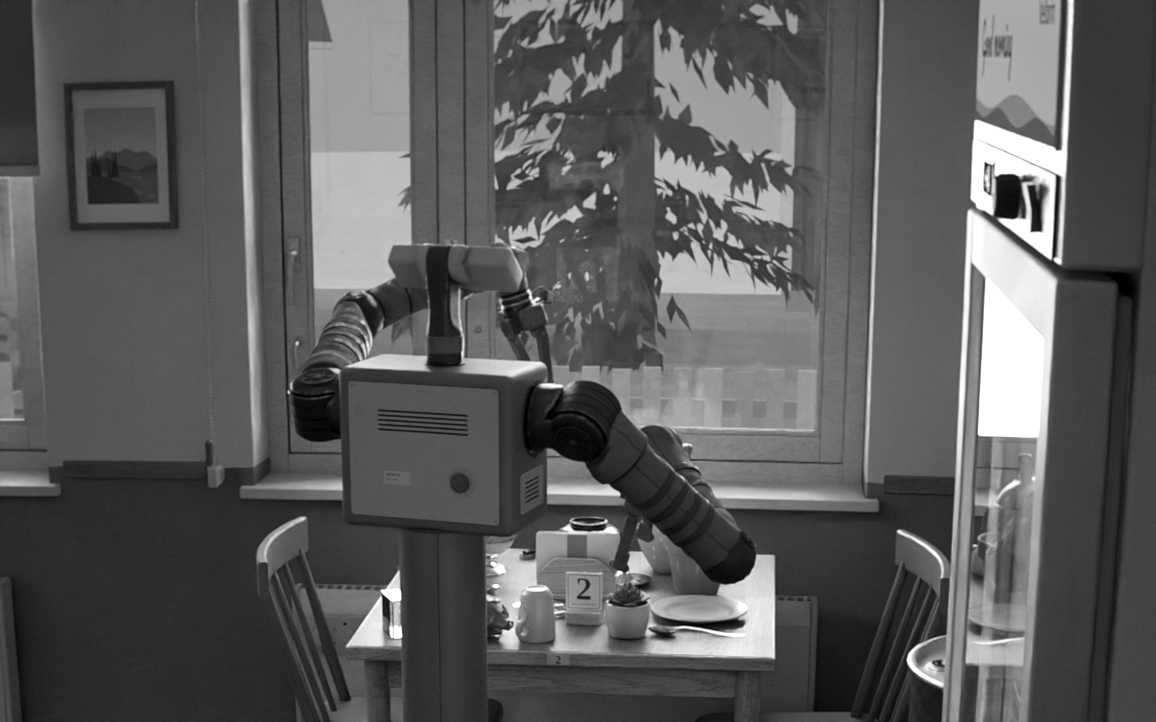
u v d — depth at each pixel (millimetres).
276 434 4872
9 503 4825
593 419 3375
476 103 4591
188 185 4551
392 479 3465
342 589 4740
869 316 4635
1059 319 1325
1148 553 1367
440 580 3496
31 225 4766
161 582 4854
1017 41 1526
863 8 4446
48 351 4700
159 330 4663
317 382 3545
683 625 3998
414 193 4673
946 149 4382
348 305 3836
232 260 4597
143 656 4917
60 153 4552
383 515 3491
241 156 4521
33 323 4841
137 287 4635
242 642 4883
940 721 3686
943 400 4556
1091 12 1262
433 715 3574
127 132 4514
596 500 4668
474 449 3397
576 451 3419
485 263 3402
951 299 4483
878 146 4397
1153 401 1335
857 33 4466
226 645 4889
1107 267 1312
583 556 4163
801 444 4773
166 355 4680
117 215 4576
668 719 4746
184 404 4713
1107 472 1365
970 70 4324
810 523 4671
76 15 4450
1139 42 1265
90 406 4733
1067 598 1383
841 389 4724
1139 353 1327
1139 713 1403
